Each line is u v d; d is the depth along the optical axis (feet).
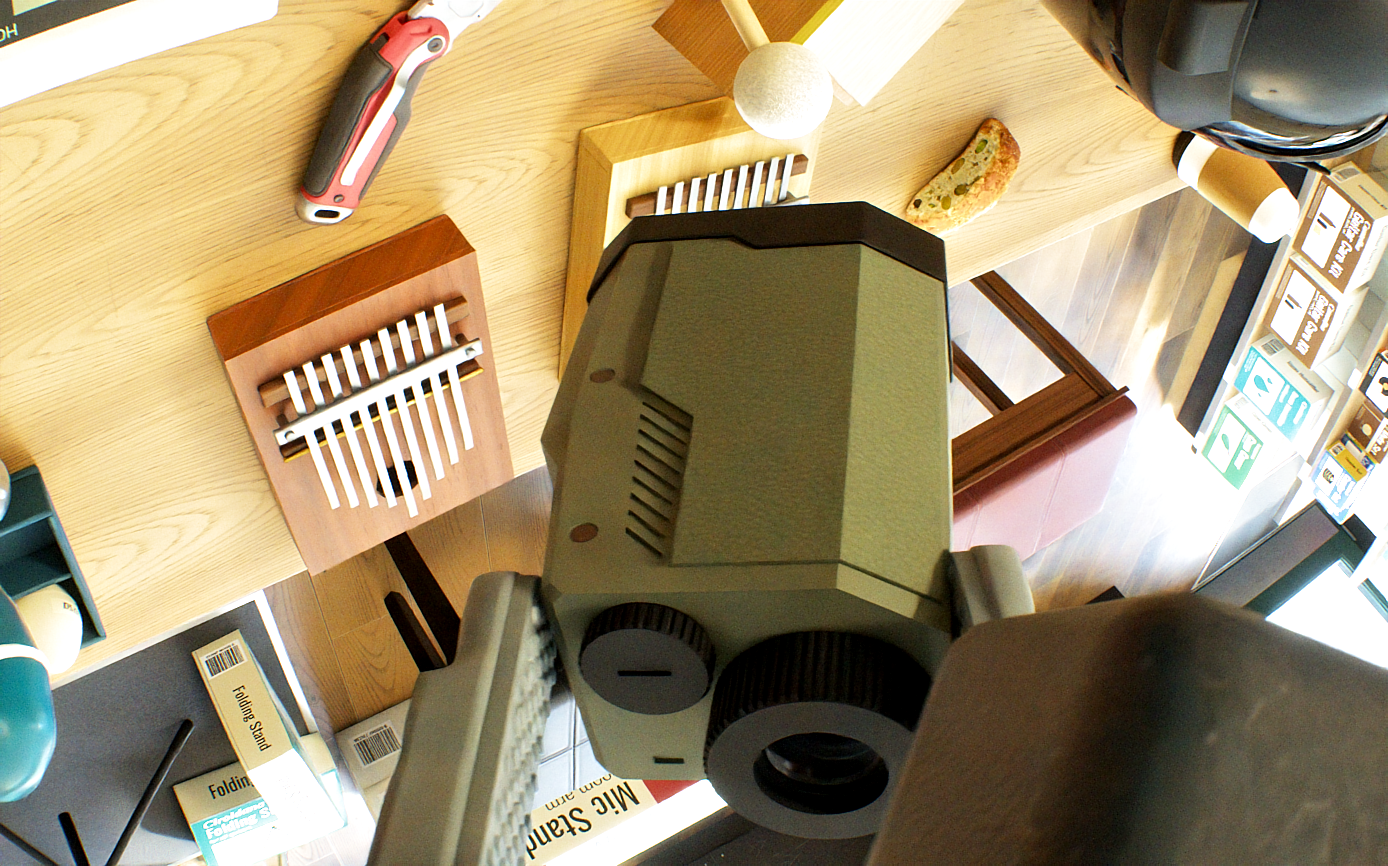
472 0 1.810
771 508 0.663
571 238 2.318
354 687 8.023
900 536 0.657
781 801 0.651
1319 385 11.070
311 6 1.715
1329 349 10.786
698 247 0.886
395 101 1.810
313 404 2.095
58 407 1.926
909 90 2.545
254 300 2.008
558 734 6.408
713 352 0.782
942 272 0.875
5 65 1.308
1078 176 3.112
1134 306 10.396
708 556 0.642
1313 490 11.885
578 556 0.661
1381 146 10.098
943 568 0.657
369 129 1.828
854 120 2.521
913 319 0.815
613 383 0.777
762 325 0.797
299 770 6.320
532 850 8.015
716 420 0.729
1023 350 9.807
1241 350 11.381
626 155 2.118
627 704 0.659
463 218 2.156
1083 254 9.318
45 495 1.929
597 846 8.206
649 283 0.863
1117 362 10.948
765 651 0.631
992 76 2.656
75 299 1.813
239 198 1.872
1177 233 9.957
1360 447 11.109
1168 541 15.479
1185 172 3.261
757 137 2.237
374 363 2.072
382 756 8.172
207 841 7.263
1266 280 10.760
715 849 12.966
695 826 13.052
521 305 2.378
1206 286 10.974
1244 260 11.051
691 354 0.784
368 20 1.785
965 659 0.176
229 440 2.196
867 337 0.777
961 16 2.470
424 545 7.432
